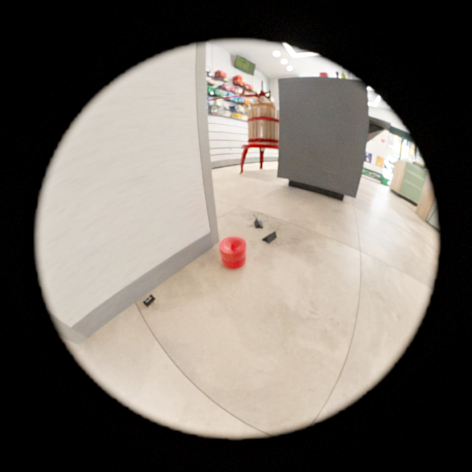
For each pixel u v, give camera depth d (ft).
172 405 0.316
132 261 0.791
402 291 0.692
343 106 1.351
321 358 0.529
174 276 1.127
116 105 0.305
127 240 0.721
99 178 0.450
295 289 0.988
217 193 2.974
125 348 0.548
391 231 1.615
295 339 0.671
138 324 0.725
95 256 0.554
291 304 0.886
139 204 0.713
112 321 0.687
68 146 0.218
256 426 0.238
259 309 0.877
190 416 0.277
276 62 4.432
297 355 0.582
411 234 1.505
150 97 0.416
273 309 0.868
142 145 0.564
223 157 6.627
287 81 1.629
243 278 1.110
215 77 4.413
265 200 2.535
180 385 0.438
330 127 1.836
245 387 0.454
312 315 0.789
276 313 0.841
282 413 0.291
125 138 0.464
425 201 2.133
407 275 0.811
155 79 0.348
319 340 0.631
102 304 0.620
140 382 0.386
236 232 1.666
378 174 8.994
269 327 0.762
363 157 1.717
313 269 1.138
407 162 3.441
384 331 0.499
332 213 2.110
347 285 0.939
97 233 0.539
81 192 0.389
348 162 2.008
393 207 2.910
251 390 0.437
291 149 2.701
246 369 0.547
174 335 0.706
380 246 1.306
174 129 0.659
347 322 0.679
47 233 0.254
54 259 0.308
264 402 0.367
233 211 2.155
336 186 2.467
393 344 0.373
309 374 0.464
